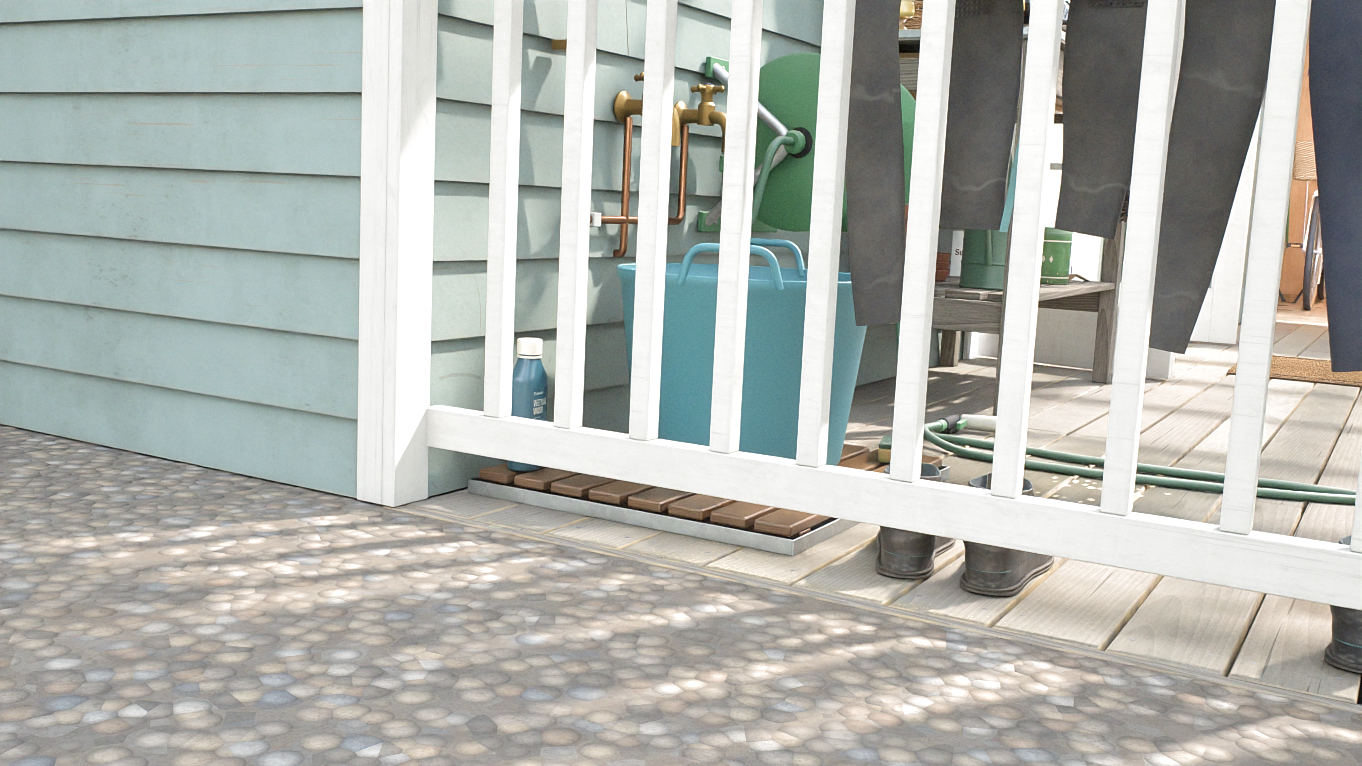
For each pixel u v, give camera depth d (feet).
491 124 5.890
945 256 10.670
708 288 6.328
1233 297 16.459
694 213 8.391
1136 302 4.547
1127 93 5.071
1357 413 10.899
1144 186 4.496
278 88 6.266
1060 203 5.308
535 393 6.416
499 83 5.844
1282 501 7.217
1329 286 4.573
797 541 5.621
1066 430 9.297
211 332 6.718
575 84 5.639
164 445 6.953
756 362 6.403
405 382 6.087
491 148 5.902
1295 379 13.020
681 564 5.402
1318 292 27.323
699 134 8.325
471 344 6.576
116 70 6.863
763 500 5.362
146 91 6.743
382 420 6.099
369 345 6.093
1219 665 4.464
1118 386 4.605
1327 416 10.626
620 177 7.551
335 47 6.081
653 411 5.653
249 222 6.472
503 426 6.014
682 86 8.086
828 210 5.099
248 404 6.636
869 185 5.413
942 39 4.804
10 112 7.381
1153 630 4.820
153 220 6.829
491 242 5.954
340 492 6.317
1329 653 4.530
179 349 6.840
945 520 4.972
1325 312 24.369
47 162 7.212
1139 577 5.530
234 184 6.526
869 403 10.132
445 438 6.198
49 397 7.443
